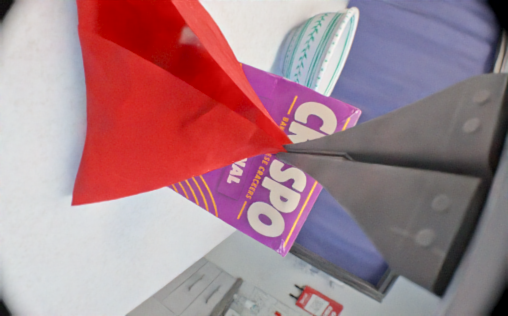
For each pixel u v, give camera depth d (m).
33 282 0.231
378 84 0.935
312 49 0.489
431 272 0.052
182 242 0.562
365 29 0.920
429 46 0.854
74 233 0.262
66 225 0.248
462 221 0.052
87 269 0.307
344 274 0.945
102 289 0.356
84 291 0.318
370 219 0.075
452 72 0.828
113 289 0.385
